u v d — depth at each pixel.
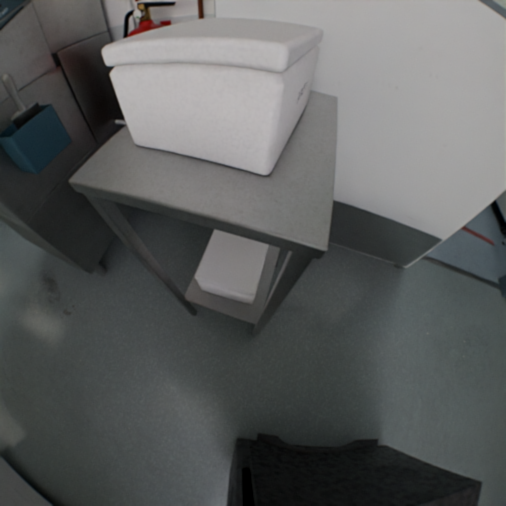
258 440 0.616
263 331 0.832
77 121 0.508
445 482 0.243
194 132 0.187
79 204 0.637
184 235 1.037
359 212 0.799
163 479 0.526
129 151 0.225
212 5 0.375
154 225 1.061
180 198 0.189
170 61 0.131
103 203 0.244
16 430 0.497
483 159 0.412
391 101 0.425
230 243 0.640
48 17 0.246
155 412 0.654
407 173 0.578
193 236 1.036
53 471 0.452
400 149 0.525
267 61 0.113
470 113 0.342
